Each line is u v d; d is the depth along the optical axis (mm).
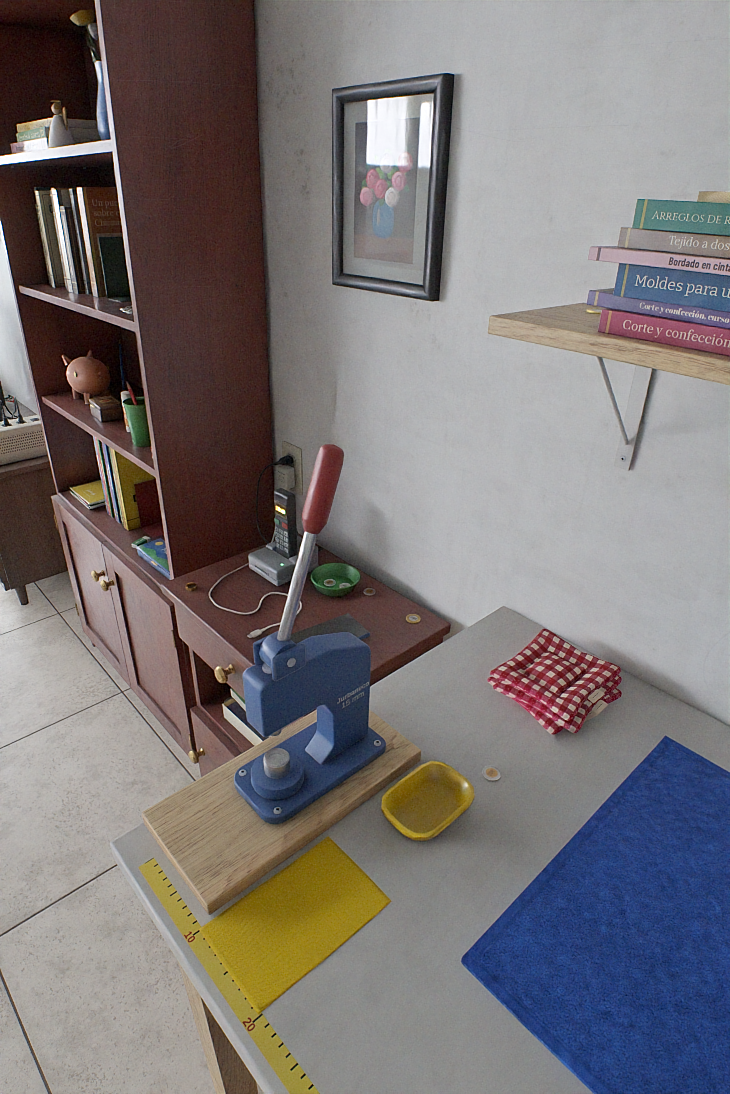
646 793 739
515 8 752
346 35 952
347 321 1158
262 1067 495
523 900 622
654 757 788
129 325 1199
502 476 1006
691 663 862
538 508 974
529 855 671
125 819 1607
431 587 1218
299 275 1216
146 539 1655
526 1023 524
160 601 1466
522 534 1013
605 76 704
